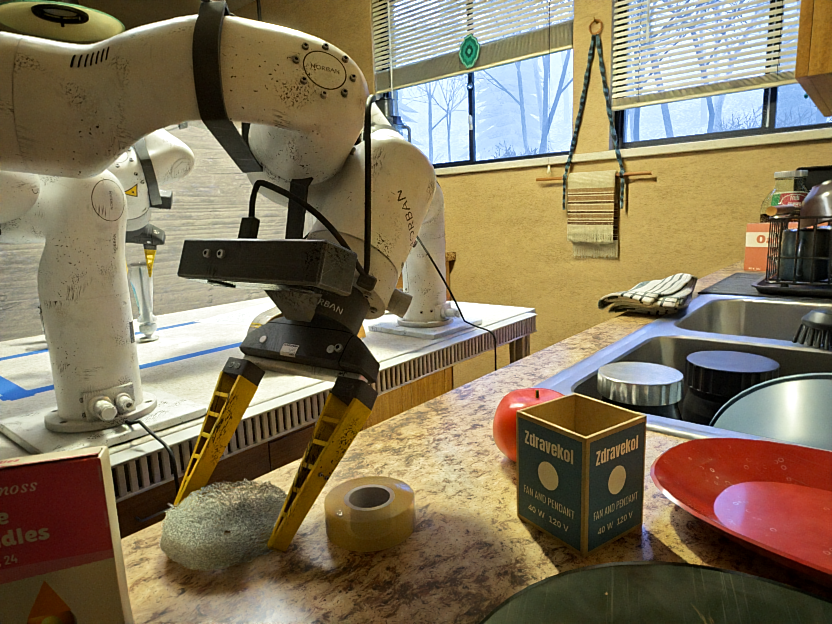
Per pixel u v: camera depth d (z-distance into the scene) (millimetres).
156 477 625
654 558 297
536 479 323
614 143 2072
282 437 2006
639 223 2096
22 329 1266
